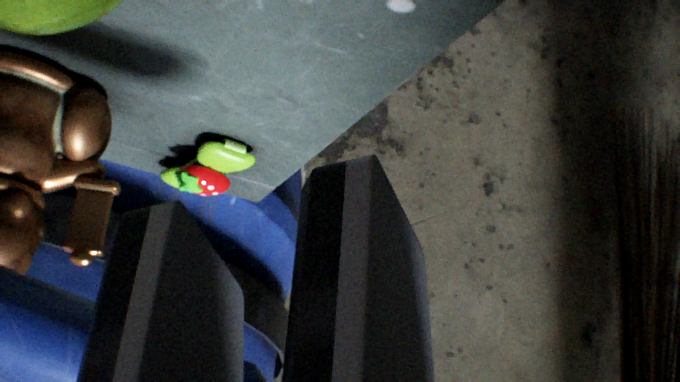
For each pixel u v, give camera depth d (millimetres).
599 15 1470
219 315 143
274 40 377
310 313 117
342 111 420
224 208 656
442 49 367
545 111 1393
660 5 1518
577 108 1413
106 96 436
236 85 412
